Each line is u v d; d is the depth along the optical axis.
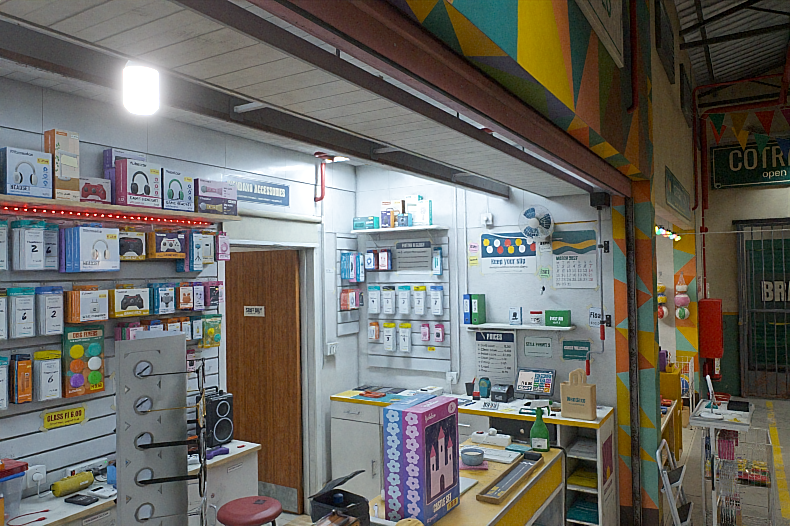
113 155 2.996
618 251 3.946
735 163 8.329
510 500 2.051
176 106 1.806
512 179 3.343
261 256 4.724
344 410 4.510
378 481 4.348
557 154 2.384
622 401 3.927
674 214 5.143
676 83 5.615
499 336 4.371
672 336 7.244
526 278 4.271
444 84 1.492
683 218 5.884
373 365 4.921
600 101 2.563
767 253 10.428
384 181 4.893
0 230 2.558
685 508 3.897
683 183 5.986
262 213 3.964
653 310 3.841
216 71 1.474
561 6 2.040
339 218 4.839
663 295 7.168
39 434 2.743
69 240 2.778
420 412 1.833
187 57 1.375
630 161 3.203
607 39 2.601
